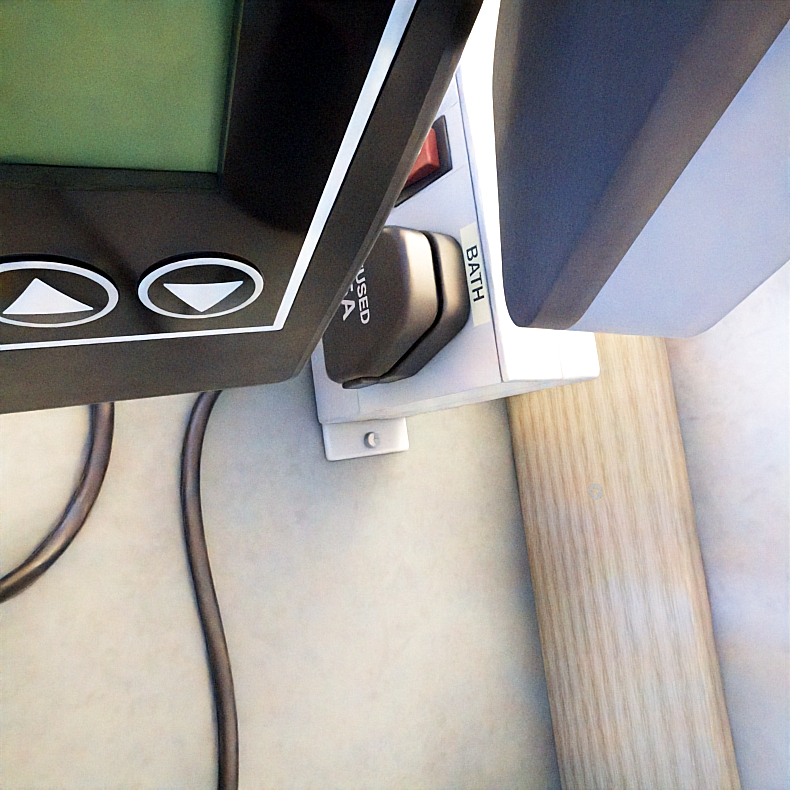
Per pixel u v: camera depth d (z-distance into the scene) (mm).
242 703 200
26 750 159
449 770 255
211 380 65
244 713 200
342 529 239
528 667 300
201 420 201
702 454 256
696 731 243
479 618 282
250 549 211
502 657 288
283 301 51
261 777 201
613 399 267
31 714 161
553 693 302
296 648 217
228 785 187
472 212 160
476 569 286
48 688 165
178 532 196
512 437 317
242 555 209
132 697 178
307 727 215
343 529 239
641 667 262
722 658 253
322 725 219
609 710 276
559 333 172
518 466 314
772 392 233
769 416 234
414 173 171
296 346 62
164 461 196
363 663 235
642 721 263
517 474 315
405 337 156
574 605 289
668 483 248
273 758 205
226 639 200
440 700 258
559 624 297
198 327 51
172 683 187
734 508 246
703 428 255
